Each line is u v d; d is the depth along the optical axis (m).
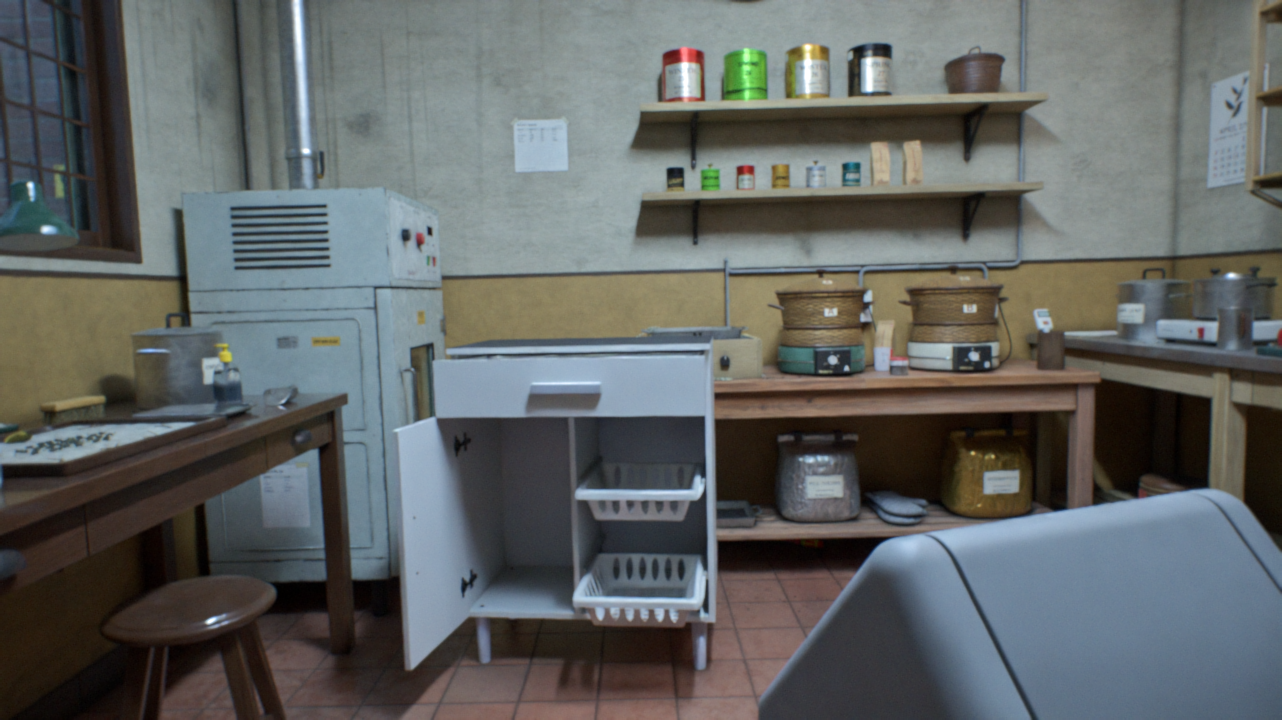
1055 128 3.088
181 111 2.506
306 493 2.483
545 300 3.155
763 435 3.199
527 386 1.938
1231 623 0.539
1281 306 2.609
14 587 1.083
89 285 2.064
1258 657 0.527
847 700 0.562
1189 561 0.564
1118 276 3.137
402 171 3.113
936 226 3.123
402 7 3.057
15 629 1.792
